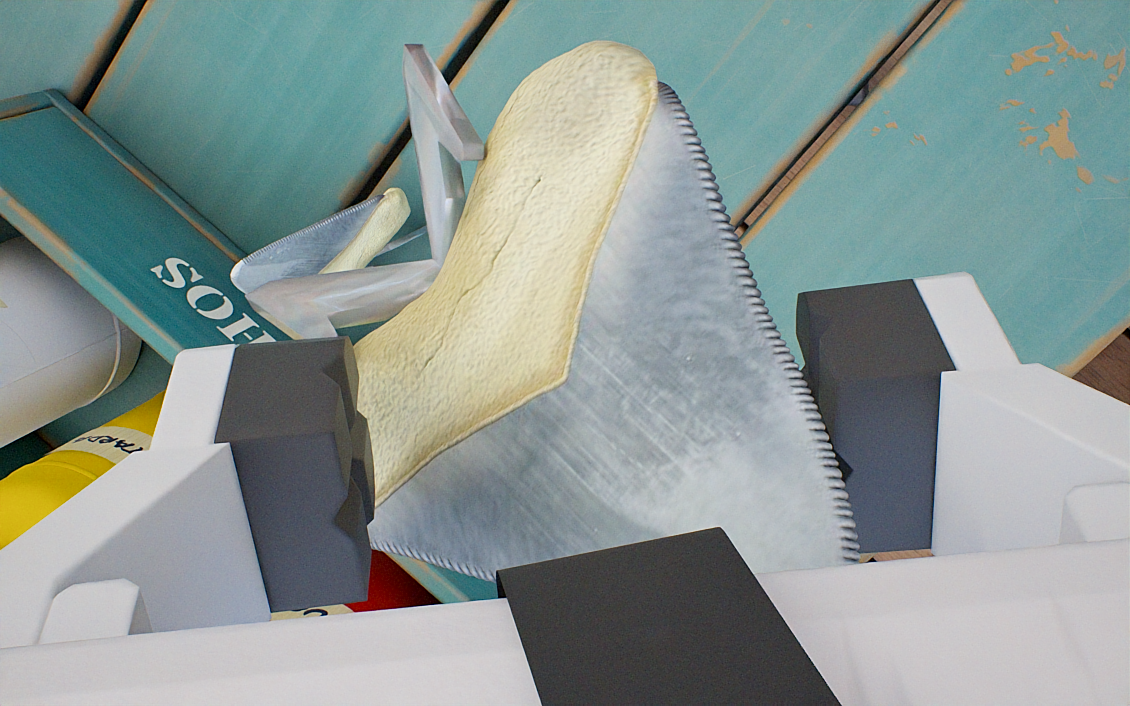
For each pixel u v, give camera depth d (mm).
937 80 434
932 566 91
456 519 141
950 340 126
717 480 124
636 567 91
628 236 136
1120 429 113
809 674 78
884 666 83
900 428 125
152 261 506
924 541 132
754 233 469
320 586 131
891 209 450
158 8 523
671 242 134
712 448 126
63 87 548
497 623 90
